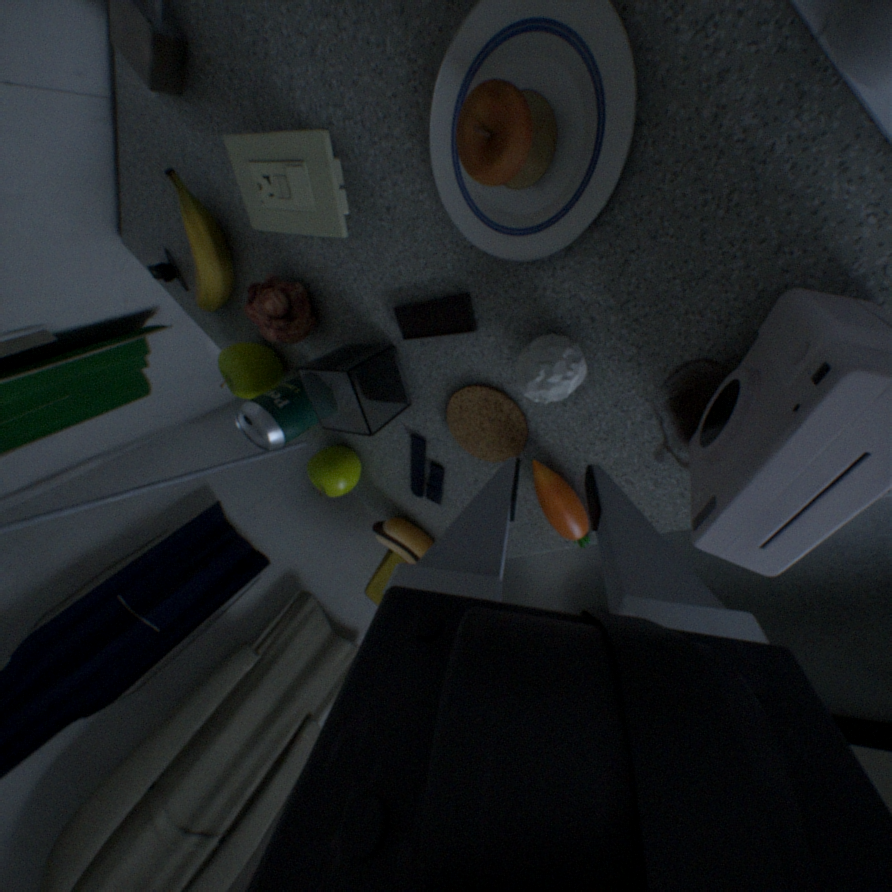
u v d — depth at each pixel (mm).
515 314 306
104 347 611
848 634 1161
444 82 227
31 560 973
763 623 1295
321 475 491
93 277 550
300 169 277
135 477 1176
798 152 186
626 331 273
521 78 216
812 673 1322
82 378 679
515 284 291
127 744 976
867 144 175
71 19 317
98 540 1071
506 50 209
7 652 898
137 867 858
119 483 1145
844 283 206
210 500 1293
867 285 202
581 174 225
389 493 566
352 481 518
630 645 51
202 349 955
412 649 66
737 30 174
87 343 658
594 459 352
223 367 454
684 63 187
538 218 250
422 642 68
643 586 96
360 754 53
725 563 1223
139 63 302
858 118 172
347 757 52
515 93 177
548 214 246
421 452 467
